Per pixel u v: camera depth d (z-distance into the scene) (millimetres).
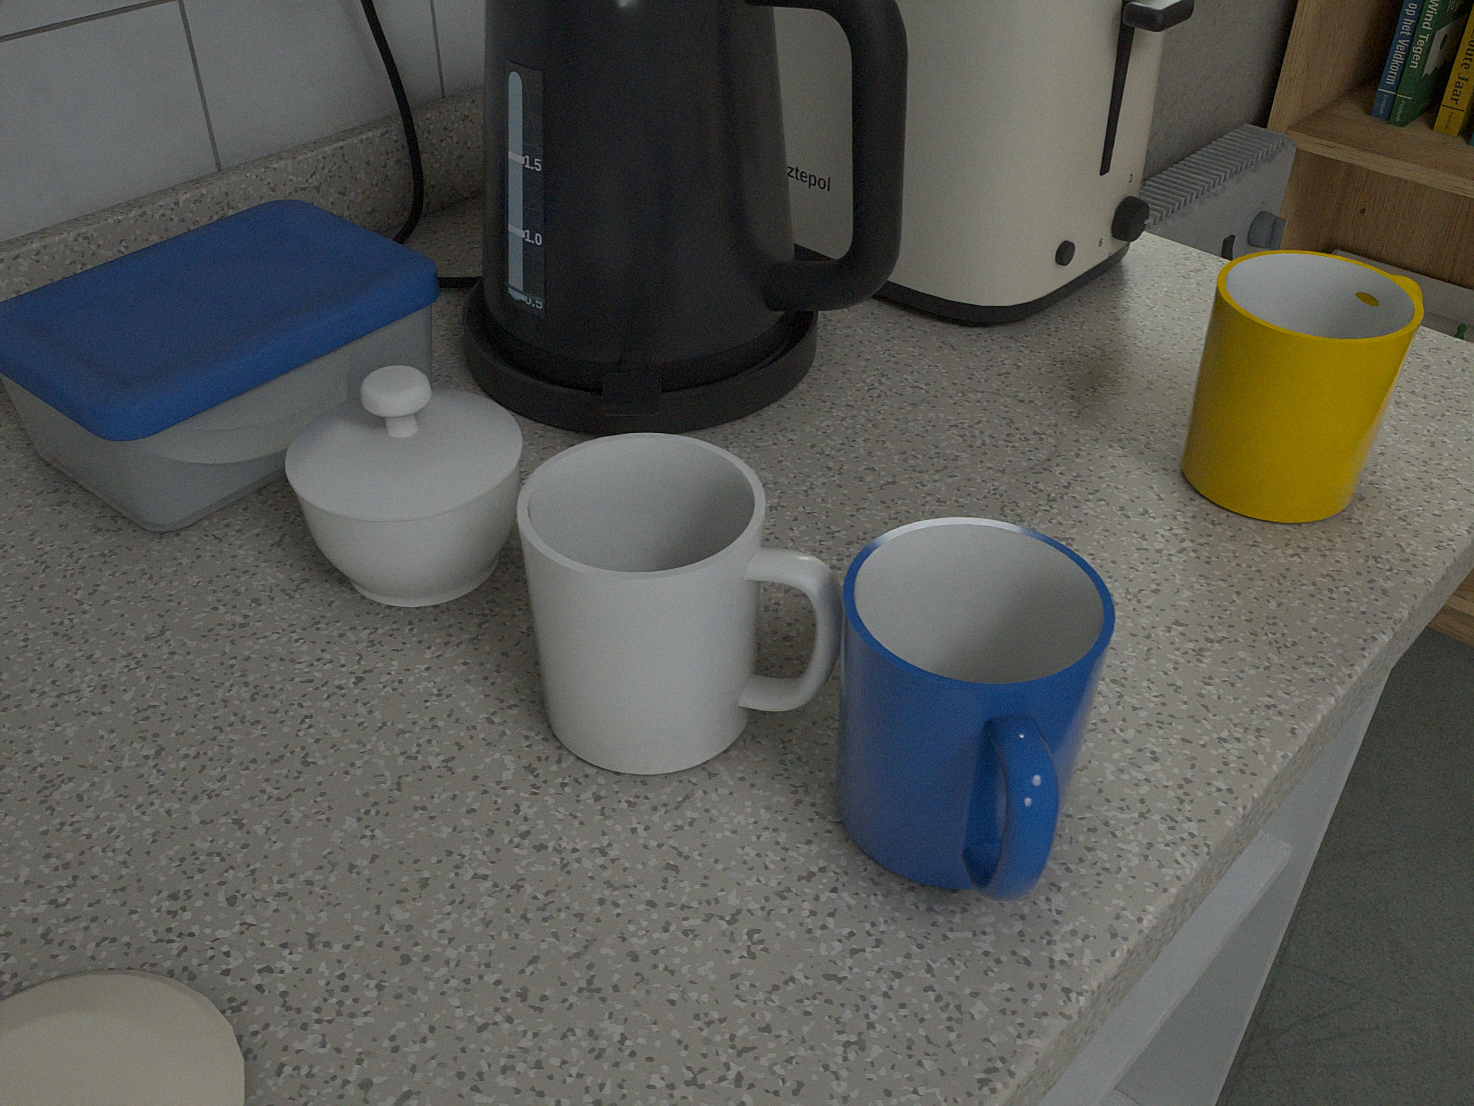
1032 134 674
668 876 455
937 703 399
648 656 451
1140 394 692
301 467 535
